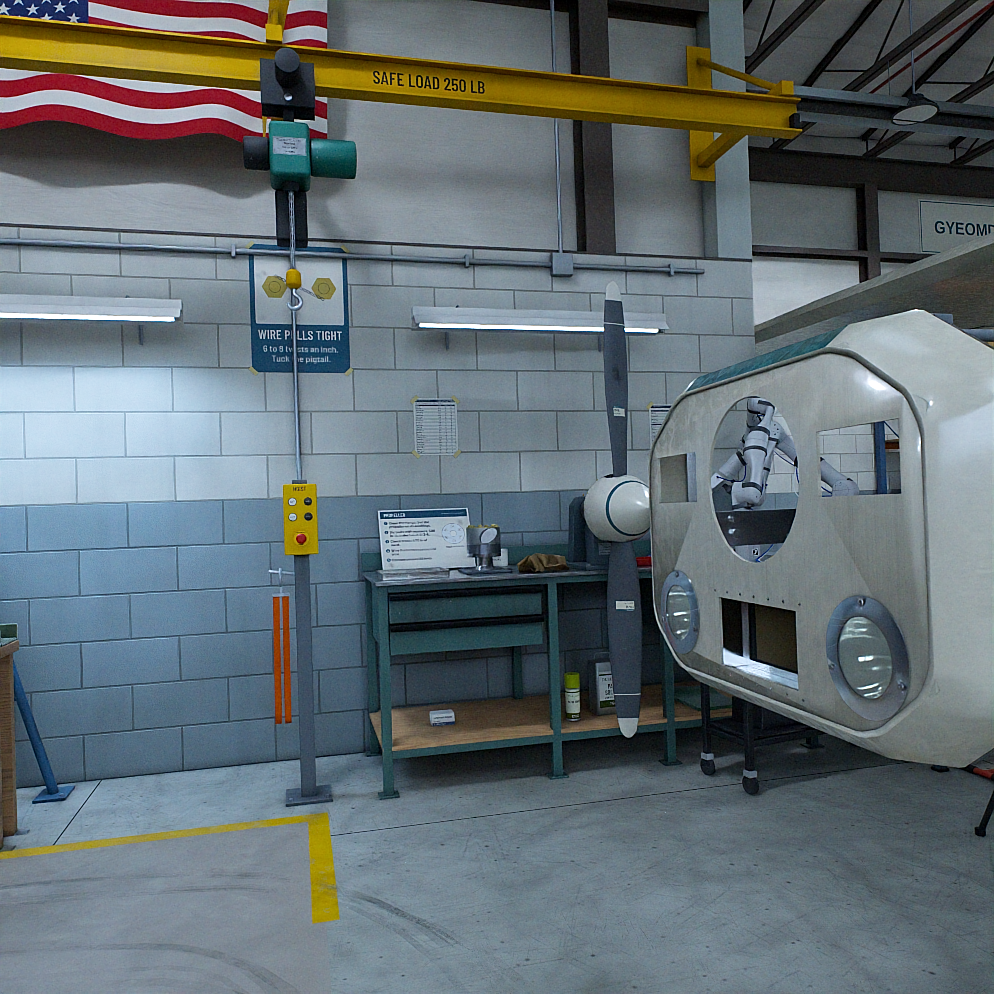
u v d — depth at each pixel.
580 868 2.551
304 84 3.104
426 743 3.290
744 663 1.333
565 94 3.415
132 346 3.665
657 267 4.275
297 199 3.191
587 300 4.202
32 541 3.549
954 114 7.170
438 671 3.973
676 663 4.281
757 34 7.443
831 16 7.260
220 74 3.078
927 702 0.889
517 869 2.559
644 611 3.882
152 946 2.168
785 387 1.125
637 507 3.123
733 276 4.411
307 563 3.278
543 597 4.111
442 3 4.202
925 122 7.134
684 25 4.532
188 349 3.723
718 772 3.419
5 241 3.525
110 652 3.616
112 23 3.624
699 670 1.392
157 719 3.658
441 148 4.184
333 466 3.870
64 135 3.752
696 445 1.379
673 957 2.031
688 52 4.360
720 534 1.310
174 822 3.058
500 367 4.081
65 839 2.927
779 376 1.138
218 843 2.845
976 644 0.853
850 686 1.007
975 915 2.185
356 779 3.486
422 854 2.696
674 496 1.616
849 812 2.934
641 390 4.265
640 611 3.331
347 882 2.508
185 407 3.714
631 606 3.330
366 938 2.172
